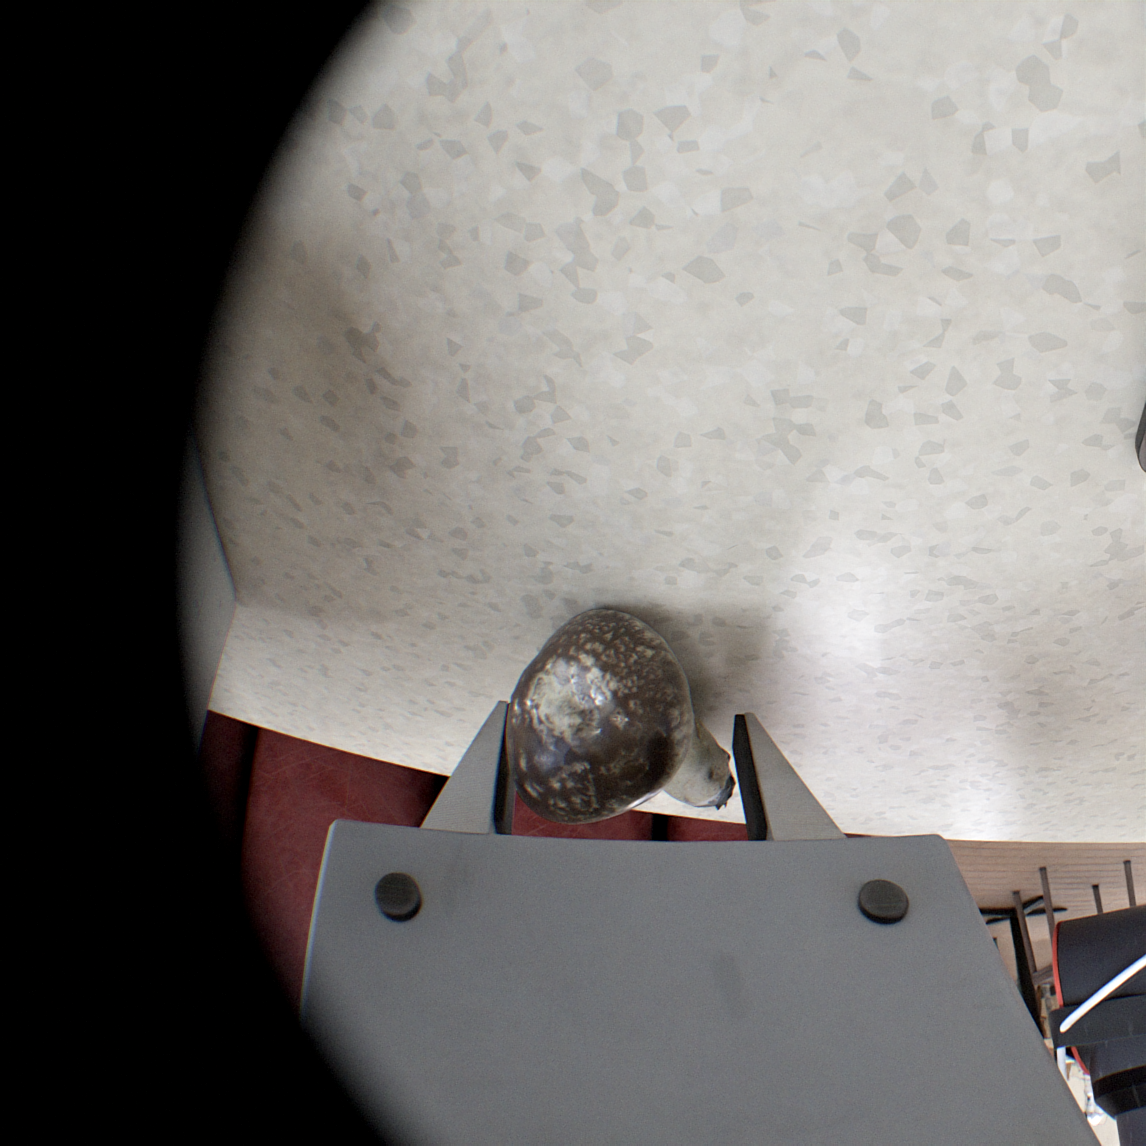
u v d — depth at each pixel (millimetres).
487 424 81
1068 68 65
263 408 64
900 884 94
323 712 125
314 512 81
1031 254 82
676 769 111
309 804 356
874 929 86
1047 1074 76
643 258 71
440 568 100
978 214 77
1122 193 78
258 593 90
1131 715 185
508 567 104
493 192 58
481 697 132
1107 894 3989
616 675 105
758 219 71
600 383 82
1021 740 186
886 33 59
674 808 192
